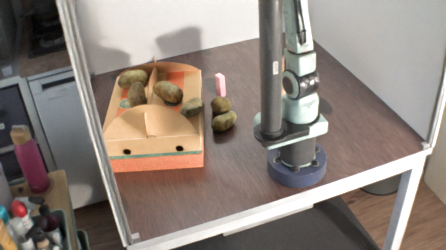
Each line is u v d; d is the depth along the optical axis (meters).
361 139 1.455
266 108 1.133
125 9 1.764
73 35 0.832
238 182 1.340
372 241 1.890
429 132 1.373
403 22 1.383
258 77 1.779
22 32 2.184
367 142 1.442
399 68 1.471
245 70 1.825
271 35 1.013
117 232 2.328
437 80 1.301
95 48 1.811
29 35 2.130
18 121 2.233
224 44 2.004
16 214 1.184
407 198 1.528
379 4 1.477
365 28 1.598
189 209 1.268
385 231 2.221
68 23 0.811
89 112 0.928
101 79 1.843
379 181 2.354
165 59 1.935
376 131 1.482
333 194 1.364
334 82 1.723
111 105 1.471
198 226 1.225
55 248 1.171
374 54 1.589
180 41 1.925
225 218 1.243
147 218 1.250
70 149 2.199
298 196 1.296
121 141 1.331
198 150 1.360
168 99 1.435
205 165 1.405
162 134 1.327
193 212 1.259
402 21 1.387
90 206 2.481
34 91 1.968
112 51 1.844
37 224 1.178
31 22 2.204
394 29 1.439
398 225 1.607
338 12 1.743
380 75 1.588
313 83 1.167
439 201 2.341
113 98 1.502
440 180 2.307
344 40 1.759
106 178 1.035
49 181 1.460
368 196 2.416
